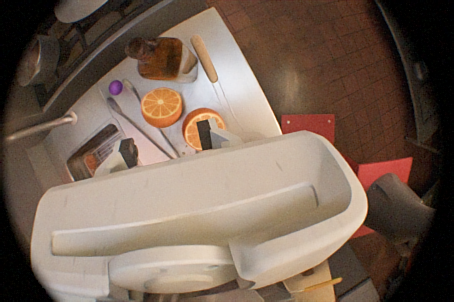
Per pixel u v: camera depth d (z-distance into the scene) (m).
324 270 0.670
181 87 0.481
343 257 1.531
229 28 1.199
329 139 1.392
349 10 1.058
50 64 0.391
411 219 0.346
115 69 0.467
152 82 0.478
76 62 0.432
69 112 0.499
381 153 1.415
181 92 0.485
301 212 0.081
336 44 1.176
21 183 0.403
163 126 0.438
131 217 0.083
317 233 0.061
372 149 1.409
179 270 0.061
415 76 0.943
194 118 0.420
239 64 0.459
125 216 0.084
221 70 0.465
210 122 0.148
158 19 0.469
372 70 1.205
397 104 1.265
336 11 1.081
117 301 0.065
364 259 1.839
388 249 1.811
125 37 0.464
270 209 0.084
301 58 1.238
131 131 0.519
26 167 0.447
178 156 0.515
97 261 0.066
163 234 0.079
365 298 1.021
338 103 1.318
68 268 0.060
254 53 1.249
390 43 1.093
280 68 1.272
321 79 1.274
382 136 1.368
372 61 1.180
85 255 0.069
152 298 0.658
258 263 0.057
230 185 0.093
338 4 1.055
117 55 0.545
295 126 1.376
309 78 1.279
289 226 0.071
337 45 1.178
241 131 0.510
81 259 0.065
